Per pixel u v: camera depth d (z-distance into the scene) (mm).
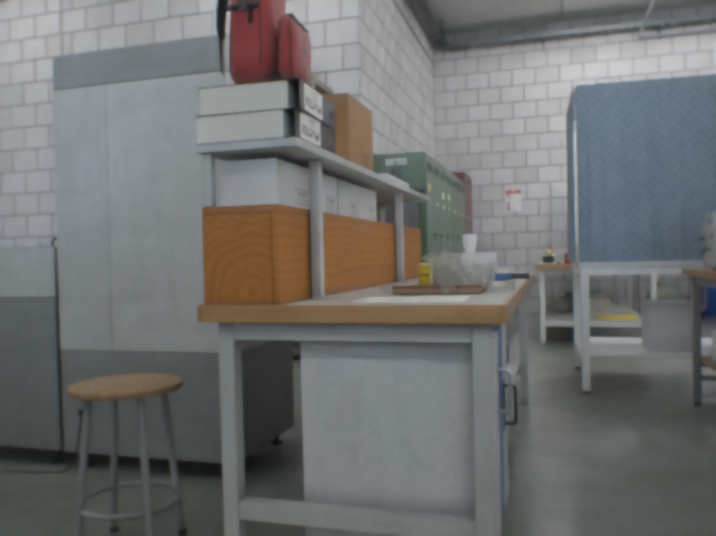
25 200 6862
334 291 2110
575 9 8603
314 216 1891
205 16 6233
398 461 1693
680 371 4592
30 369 2790
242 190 1775
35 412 2788
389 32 6939
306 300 1830
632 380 4319
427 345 1665
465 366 1639
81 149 2682
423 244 5958
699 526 2013
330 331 1674
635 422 3260
